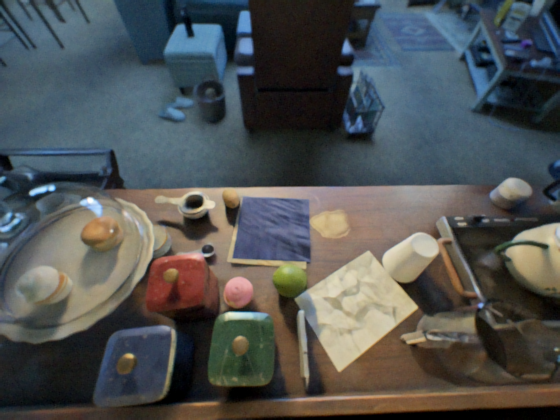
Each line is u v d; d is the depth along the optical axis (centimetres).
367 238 58.1
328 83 176.5
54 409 34.1
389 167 192.3
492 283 47.9
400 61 289.6
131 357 31.2
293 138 209.3
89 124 214.4
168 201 58.4
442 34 334.7
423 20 360.1
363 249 56.5
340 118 199.2
